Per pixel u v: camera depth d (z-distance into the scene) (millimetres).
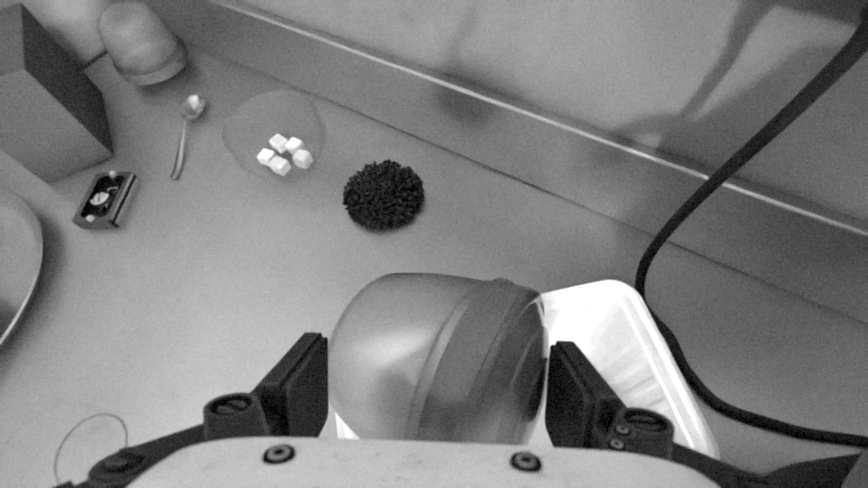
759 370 306
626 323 263
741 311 328
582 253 363
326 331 348
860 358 305
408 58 380
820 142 249
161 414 326
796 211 278
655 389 246
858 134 235
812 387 298
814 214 274
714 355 314
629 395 271
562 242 370
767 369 306
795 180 274
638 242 364
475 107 364
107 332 364
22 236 418
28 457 318
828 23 207
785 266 315
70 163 450
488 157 406
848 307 312
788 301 329
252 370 337
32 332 369
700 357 314
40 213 436
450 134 410
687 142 295
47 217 433
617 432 95
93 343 360
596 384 112
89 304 379
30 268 398
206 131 476
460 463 71
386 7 349
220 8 461
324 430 310
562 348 137
